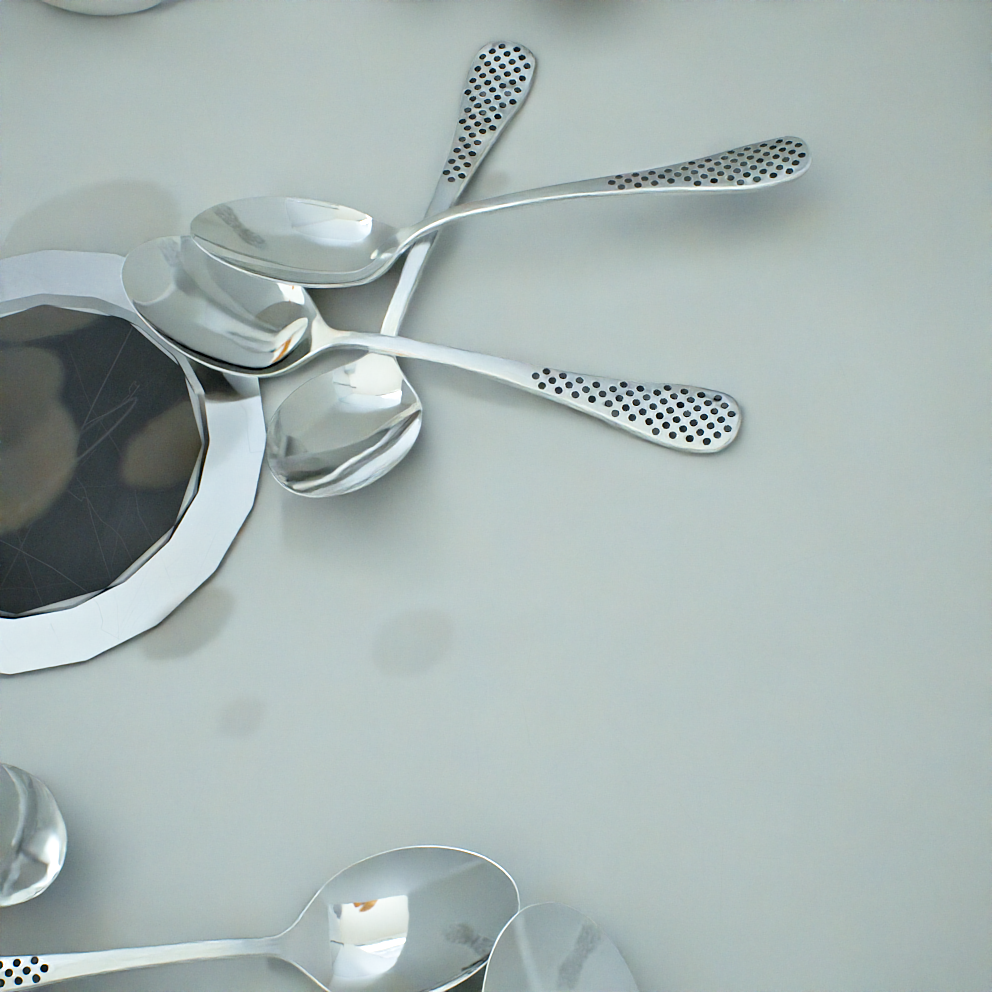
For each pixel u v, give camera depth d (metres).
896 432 0.465
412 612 0.453
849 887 0.421
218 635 0.454
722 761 0.434
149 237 0.500
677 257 0.489
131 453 0.474
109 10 0.528
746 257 0.487
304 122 0.512
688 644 0.446
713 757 0.435
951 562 0.451
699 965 0.416
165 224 0.502
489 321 0.484
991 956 0.412
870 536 0.455
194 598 0.458
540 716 0.441
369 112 0.512
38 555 0.464
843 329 0.478
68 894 0.430
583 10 0.522
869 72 0.509
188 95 0.518
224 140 0.511
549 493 0.464
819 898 0.420
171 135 0.513
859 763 0.432
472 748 0.439
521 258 0.491
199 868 0.431
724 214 0.493
